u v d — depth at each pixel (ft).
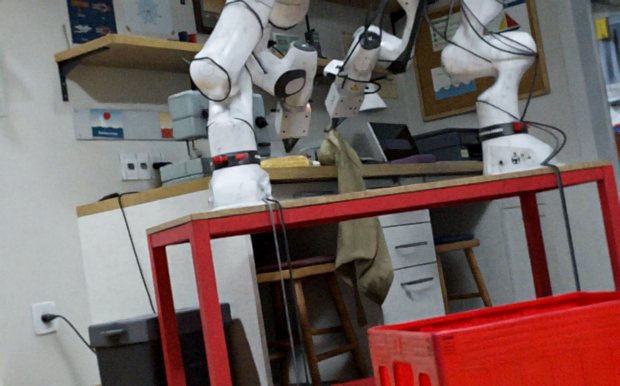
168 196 9.899
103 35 11.358
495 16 9.225
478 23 9.175
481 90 15.815
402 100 16.517
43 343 10.020
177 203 9.838
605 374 4.987
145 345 8.539
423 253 12.088
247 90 8.426
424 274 12.026
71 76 10.882
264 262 12.040
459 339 4.816
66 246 10.450
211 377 7.472
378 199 8.087
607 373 4.990
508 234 14.037
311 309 11.687
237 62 8.115
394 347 5.309
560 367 4.932
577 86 14.967
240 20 8.174
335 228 11.468
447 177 12.882
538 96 15.351
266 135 11.232
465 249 13.602
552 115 15.239
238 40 8.152
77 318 10.412
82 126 10.865
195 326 8.987
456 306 14.495
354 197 8.003
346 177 10.479
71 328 10.329
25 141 10.247
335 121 10.600
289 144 10.249
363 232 10.505
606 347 5.003
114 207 10.310
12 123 10.154
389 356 5.401
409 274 11.752
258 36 8.281
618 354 5.015
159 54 11.098
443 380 4.782
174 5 12.406
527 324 4.909
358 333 11.345
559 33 15.136
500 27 15.602
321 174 10.301
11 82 10.227
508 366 4.866
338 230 10.443
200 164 10.176
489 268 14.192
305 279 11.720
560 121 15.173
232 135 8.170
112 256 10.349
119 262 10.297
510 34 9.288
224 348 7.456
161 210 9.956
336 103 10.262
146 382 8.546
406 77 16.592
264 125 11.144
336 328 11.300
